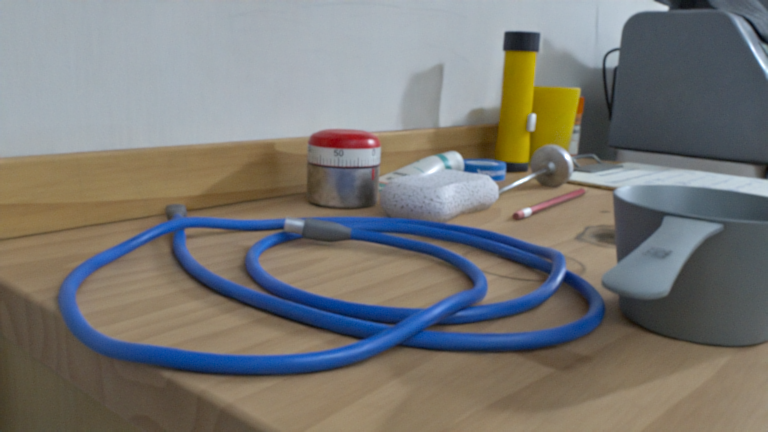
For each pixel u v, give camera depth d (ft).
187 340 0.935
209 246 1.406
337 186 1.803
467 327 1.027
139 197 1.604
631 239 1.037
